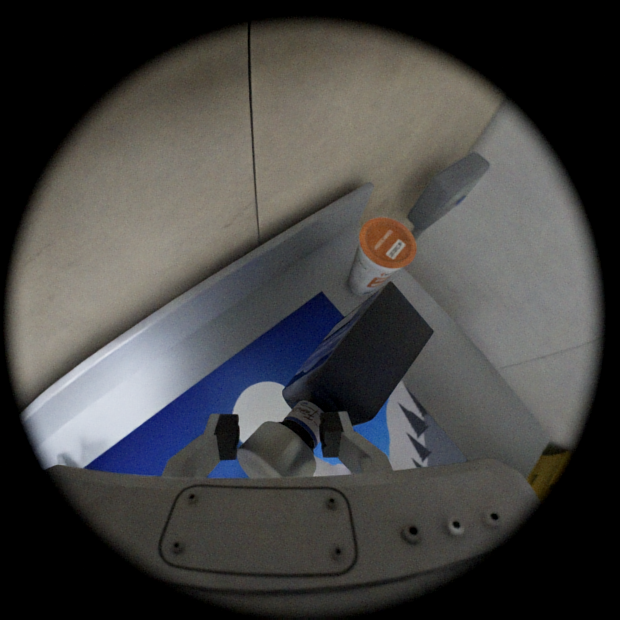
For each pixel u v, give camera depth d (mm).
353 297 487
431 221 653
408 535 71
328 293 484
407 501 85
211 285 357
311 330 453
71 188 169
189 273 358
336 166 390
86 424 363
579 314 780
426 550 68
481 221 916
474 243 993
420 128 459
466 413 436
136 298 321
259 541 71
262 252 383
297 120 269
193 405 391
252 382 413
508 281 962
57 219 178
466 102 484
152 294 337
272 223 400
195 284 389
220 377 410
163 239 279
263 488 88
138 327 325
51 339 262
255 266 398
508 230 852
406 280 513
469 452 414
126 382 392
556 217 692
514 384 1217
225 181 274
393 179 576
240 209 327
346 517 79
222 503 82
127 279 285
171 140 198
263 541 71
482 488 87
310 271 496
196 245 324
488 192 833
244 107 217
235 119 221
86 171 168
